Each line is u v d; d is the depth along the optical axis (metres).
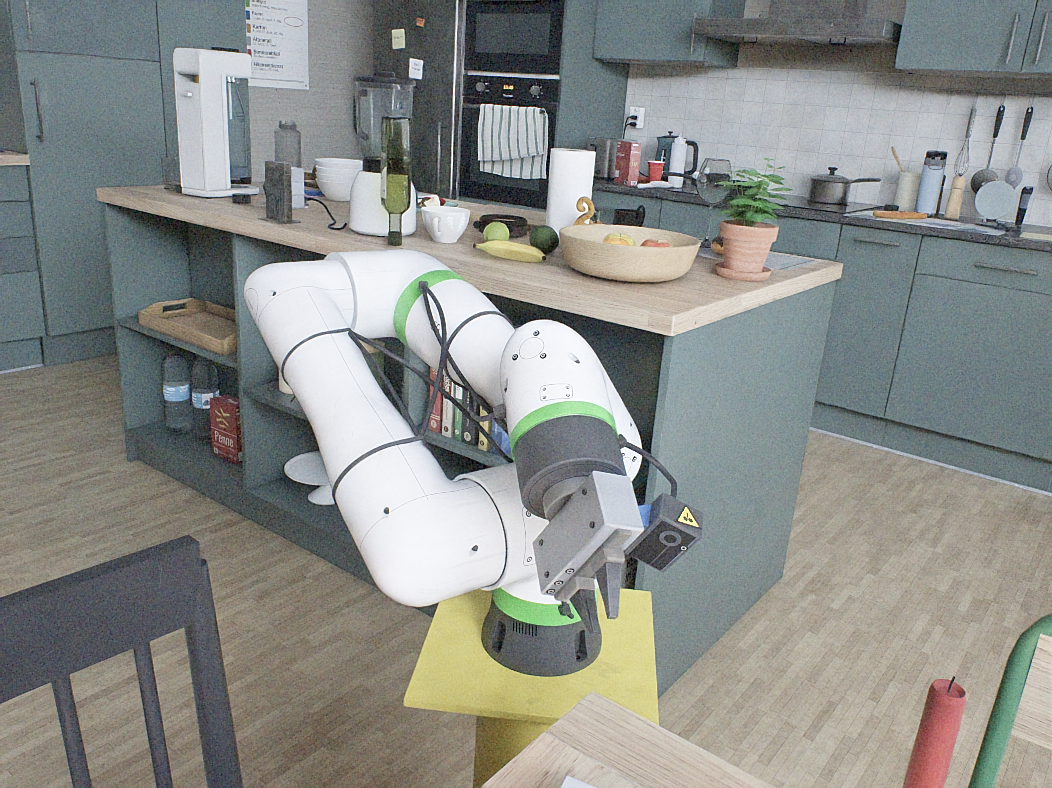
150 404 2.939
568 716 0.762
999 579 2.561
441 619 1.146
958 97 3.540
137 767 1.647
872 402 3.438
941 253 3.165
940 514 2.965
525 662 1.045
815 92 3.878
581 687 1.032
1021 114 3.420
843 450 3.480
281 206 2.207
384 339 2.414
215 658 0.767
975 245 3.091
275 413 2.538
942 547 2.732
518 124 4.095
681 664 2.002
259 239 2.346
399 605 2.223
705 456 1.805
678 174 3.732
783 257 2.220
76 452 2.976
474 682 1.027
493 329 1.086
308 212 2.432
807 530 2.782
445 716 1.838
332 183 2.660
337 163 2.640
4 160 3.391
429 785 1.652
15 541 2.395
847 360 3.462
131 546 2.411
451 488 0.952
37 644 0.652
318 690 1.890
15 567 2.272
